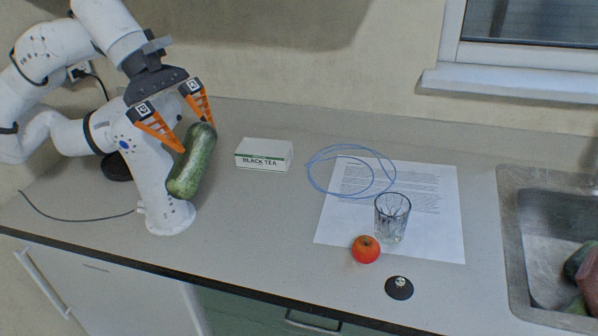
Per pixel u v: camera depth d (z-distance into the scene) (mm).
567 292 959
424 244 901
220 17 1161
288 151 1135
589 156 1059
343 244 915
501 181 1050
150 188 891
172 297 1041
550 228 1074
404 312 773
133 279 1046
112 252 937
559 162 1096
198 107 710
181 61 1300
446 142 1167
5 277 1139
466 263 855
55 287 1257
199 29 1207
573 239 1071
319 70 1170
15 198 1115
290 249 914
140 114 637
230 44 1206
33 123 890
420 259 870
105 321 1303
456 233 921
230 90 1312
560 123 1048
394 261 870
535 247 1073
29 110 900
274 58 1190
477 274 831
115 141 812
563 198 1015
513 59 1039
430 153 1170
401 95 1139
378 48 1076
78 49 664
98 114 871
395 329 766
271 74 1227
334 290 821
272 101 1288
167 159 885
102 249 946
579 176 1048
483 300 782
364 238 846
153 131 645
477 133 1119
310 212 1005
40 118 906
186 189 670
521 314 750
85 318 1346
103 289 1148
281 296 817
